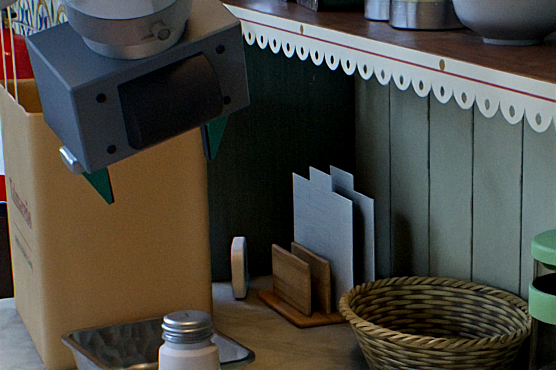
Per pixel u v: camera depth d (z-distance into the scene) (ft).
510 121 3.119
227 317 4.906
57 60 2.911
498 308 4.480
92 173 3.136
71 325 4.337
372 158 5.328
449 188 4.798
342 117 5.411
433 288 4.617
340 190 4.957
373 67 3.719
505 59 3.304
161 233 4.377
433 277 4.627
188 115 2.987
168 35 2.860
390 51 3.616
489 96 3.188
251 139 5.263
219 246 5.309
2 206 10.211
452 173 4.765
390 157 5.198
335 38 3.917
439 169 4.847
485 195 4.579
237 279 5.063
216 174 5.234
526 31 3.539
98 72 2.890
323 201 4.914
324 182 4.884
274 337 4.698
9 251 11.849
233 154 5.245
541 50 3.482
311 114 5.349
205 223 4.424
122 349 4.339
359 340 4.299
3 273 11.871
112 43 2.858
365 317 4.501
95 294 4.342
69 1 2.832
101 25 2.829
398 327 4.589
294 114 5.318
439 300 4.608
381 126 5.221
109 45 2.893
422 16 3.876
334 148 5.427
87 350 4.280
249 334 4.726
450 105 4.717
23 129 4.261
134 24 2.828
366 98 5.309
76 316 4.337
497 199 4.512
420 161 4.969
